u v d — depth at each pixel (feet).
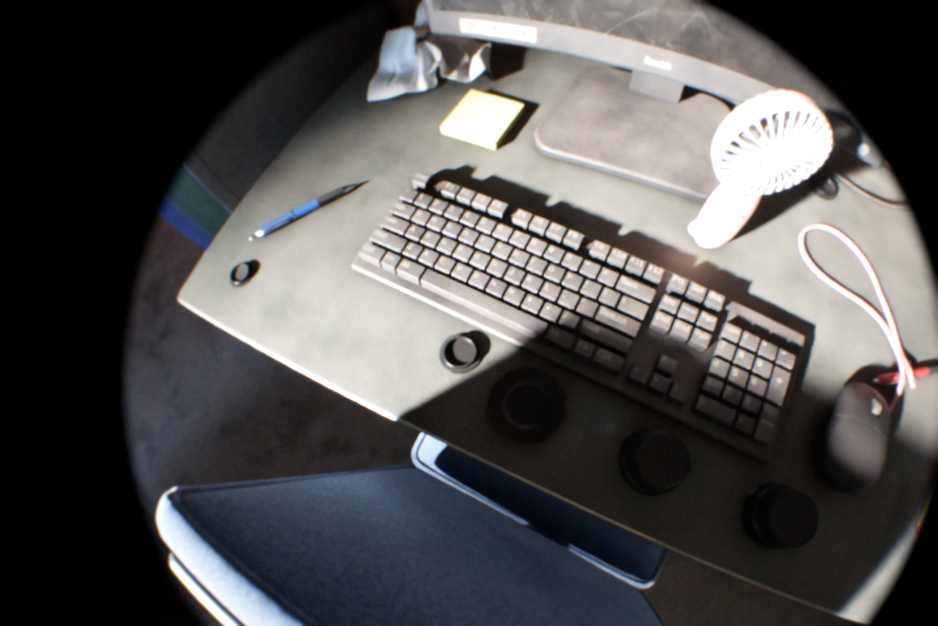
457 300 1.113
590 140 1.282
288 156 1.367
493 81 1.447
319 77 1.608
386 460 3.460
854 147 0.955
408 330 1.148
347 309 1.172
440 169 1.317
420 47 1.396
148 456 3.476
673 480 0.913
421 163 1.327
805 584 0.931
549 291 1.098
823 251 1.209
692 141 1.281
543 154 1.327
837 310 1.148
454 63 1.447
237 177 1.486
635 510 0.999
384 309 1.169
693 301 1.106
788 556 0.954
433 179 1.252
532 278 1.110
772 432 0.978
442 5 1.022
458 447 1.055
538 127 1.304
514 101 1.409
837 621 2.964
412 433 3.524
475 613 0.768
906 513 0.965
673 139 1.283
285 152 1.375
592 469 1.030
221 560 0.535
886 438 0.919
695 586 3.123
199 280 1.222
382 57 1.457
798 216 1.249
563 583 1.227
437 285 1.109
